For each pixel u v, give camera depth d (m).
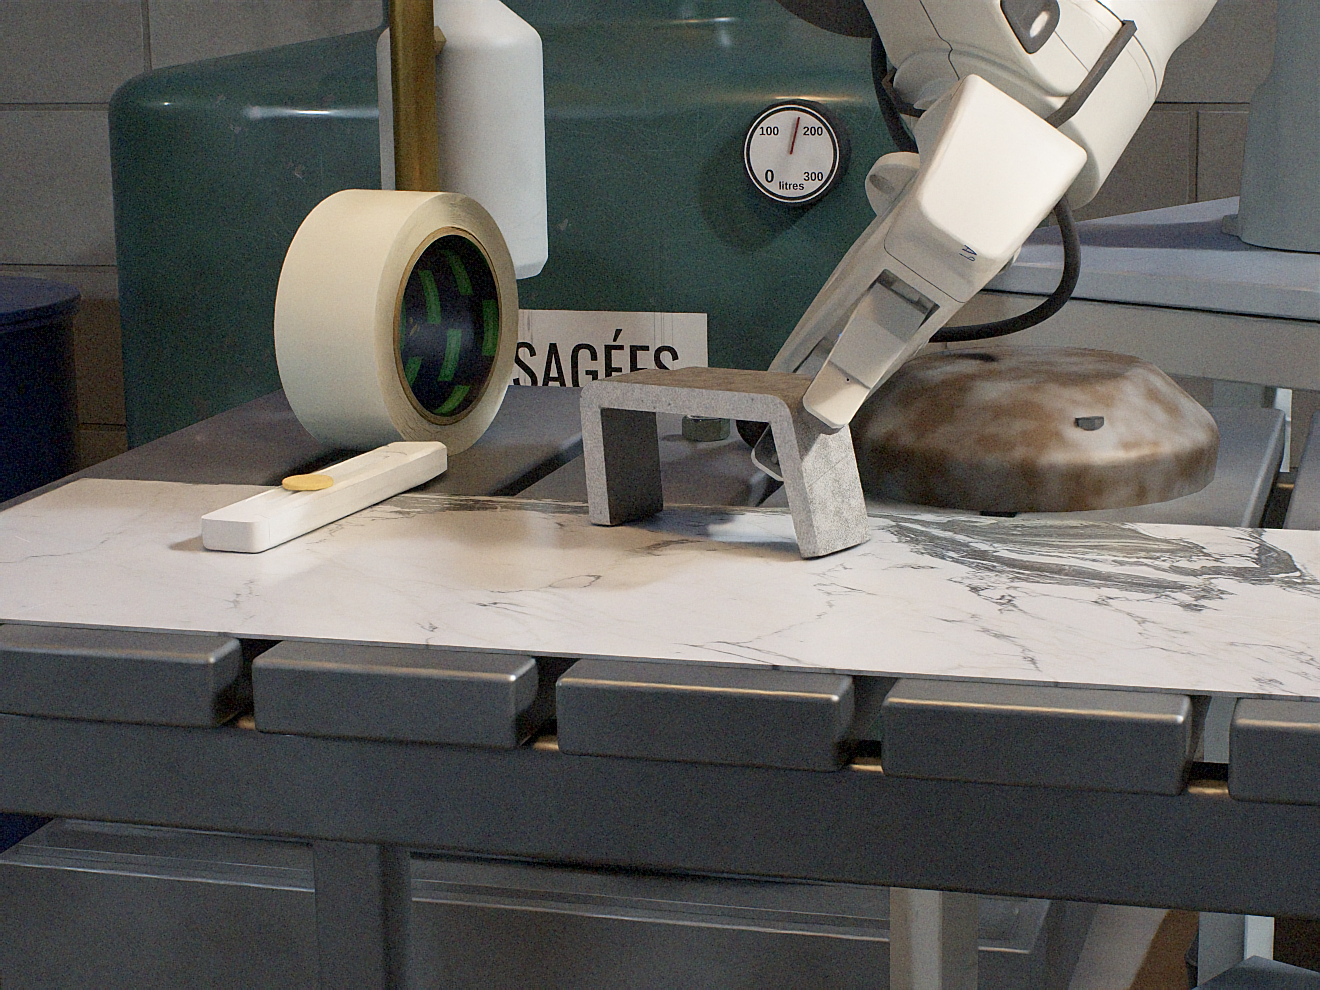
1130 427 1.022
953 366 1.064
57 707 0.852
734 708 0.788
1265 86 1.503
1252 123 1.518
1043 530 0.975
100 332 3.317
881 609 0.867
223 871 2.503
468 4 1.261
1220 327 1.358
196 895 2.493
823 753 0.783
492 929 2.414
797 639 0.833
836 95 2.269
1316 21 1.443
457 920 2.422
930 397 1.041
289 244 2.418
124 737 0.865
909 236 0.877
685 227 2.311
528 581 0.913
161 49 3.214
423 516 1.018
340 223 1.112
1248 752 0.747
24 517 1.029
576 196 2.331
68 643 0.851
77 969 2.547
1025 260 1.444
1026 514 1.010
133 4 3.212
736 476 1.090
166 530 1.002
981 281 0.879
